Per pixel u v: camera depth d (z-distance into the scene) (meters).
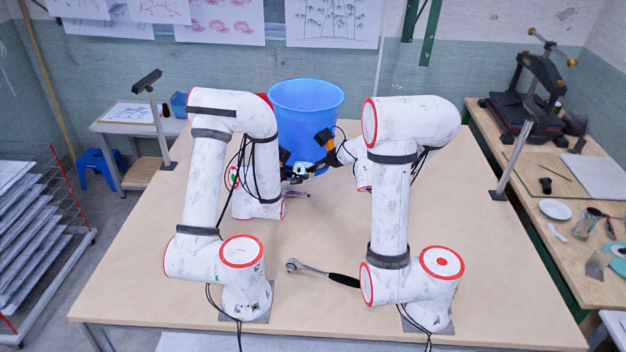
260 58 2.553
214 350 1.717
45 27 2.507
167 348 1.718
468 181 1.659
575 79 2.446
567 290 1.461
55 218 2.214
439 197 1.567
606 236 1.592
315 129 1.489
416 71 2.547
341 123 2.027
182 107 2.510
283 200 1.334
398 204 0.907
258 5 2.190
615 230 1.622
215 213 1.062
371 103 0.850
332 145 1.377
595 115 2.244
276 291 1.182
